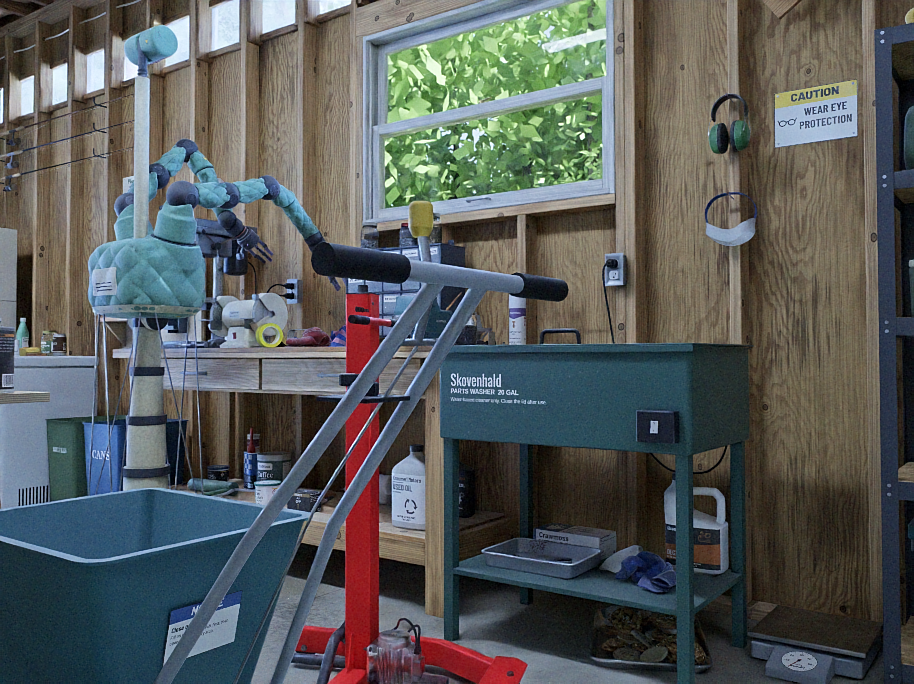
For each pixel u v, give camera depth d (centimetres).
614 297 302.5
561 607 276.3
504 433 232.7
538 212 311.9
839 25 259.6
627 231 290.4
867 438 252.5
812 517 261.2
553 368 223.9
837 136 259.1
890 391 201.3
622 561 231.3
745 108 262.0
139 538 147.6
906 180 200.5
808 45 264.9
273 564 123.2
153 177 332.3
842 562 255.8
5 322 517.9
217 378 331.4
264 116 416.3
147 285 295.0
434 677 206.7
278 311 330.9
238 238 350.0
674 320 289.0
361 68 366.1
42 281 531.4
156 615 107.6
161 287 298.5
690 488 203.8
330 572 321.4
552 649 236.7
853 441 254.7
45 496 431.1
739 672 219.3
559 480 314.1
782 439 267.0
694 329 284.7
